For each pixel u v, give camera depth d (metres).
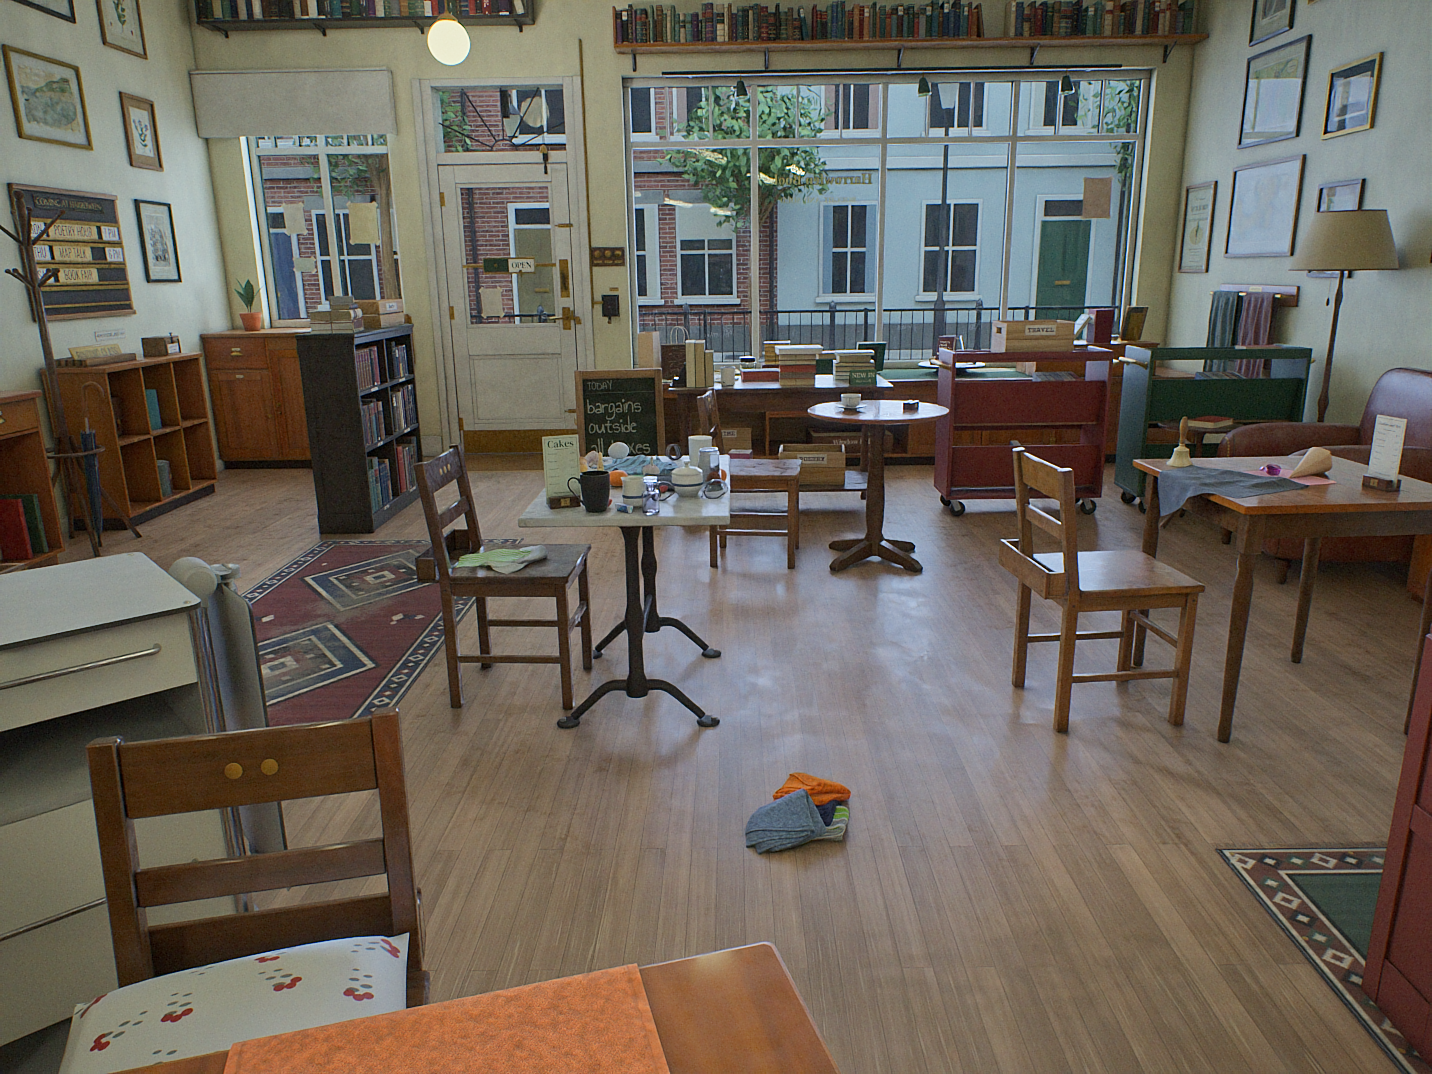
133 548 5.306
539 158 7.280
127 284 6.260
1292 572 4.599
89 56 5.930
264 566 4.941
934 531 5.404
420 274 7.497
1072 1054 1.813
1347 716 3.139
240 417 7.318
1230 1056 1.802
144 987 1.192
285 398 7.279
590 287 7.499
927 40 6.837
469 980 2.027
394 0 6.816
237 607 1.772
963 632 3.910
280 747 1.311
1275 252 5.993
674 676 3.529
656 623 3.666
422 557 3.209
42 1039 1.727
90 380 5.472
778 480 4.670
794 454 5.732
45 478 4.841
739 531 4.760
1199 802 2.653
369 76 7.026
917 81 7.219
